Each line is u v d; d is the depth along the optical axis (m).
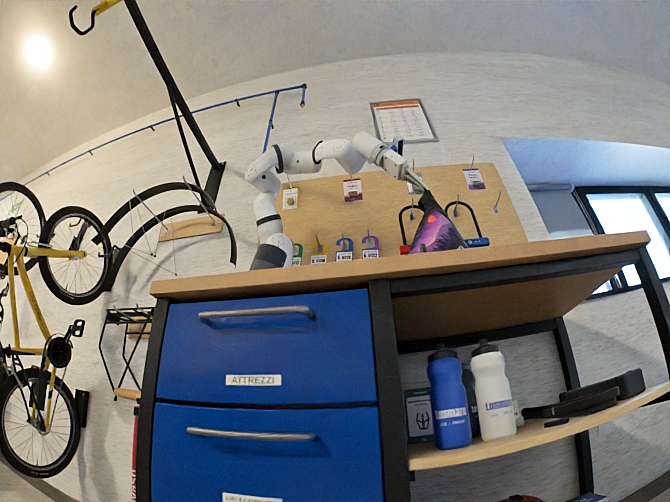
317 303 0.576
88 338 1.216
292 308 0.531
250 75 2.209
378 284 0.577
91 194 1.836
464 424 0.493
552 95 1.726
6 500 0.487
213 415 0.487
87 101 1.993
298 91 2.014
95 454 0.916
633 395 0.437
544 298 0.759
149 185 1.726
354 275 0.572
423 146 1.543
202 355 0.549
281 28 1.899
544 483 0.718
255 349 0.544
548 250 0.539
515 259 0.547
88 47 1.569
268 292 0.620
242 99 1.979
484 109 1.673
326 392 0.490
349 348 0.524
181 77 2.087
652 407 0.724
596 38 1.817
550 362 0.924
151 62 1.894
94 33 1.492
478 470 0.793
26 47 1.274
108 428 0.979
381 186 1.414
